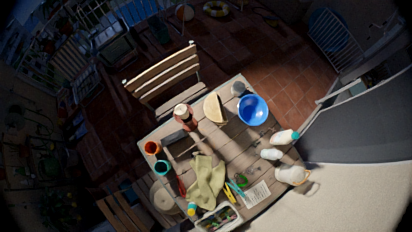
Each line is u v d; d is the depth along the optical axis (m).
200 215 0.596
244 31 1.758
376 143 0.322
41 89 1.059
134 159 1.344
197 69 0.893
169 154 0.670
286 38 1.767
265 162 0.663
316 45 1.785
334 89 1.582
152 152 0.642
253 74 1.587
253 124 0.669
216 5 1.838
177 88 1.532
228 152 0.676
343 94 1.575
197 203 0.595
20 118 0.452
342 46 1.354
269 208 0.621
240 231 0.574
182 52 0.700
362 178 0.258
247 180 0.631
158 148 0.607
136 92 0.732
